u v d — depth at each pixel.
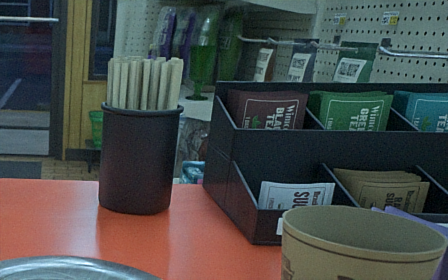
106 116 0.559
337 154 0.566
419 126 0.599
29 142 4.519
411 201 0.534
